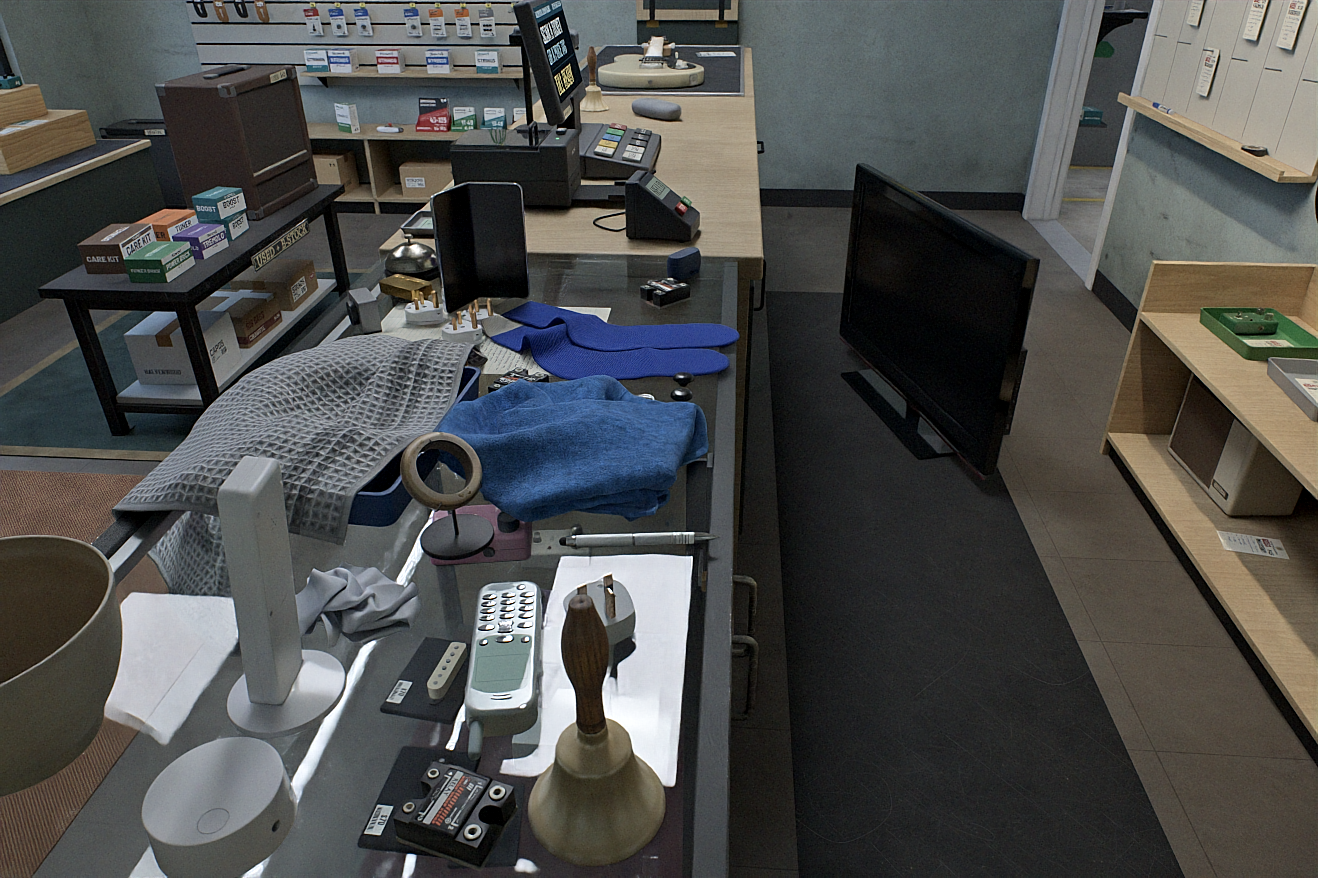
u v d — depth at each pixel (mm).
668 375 1044
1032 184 4668
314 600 671
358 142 4996
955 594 2153
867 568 2239
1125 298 3538
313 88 4868
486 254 1229
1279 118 2551
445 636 1811
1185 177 3107
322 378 962
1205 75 2936
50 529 2395
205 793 514
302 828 1613
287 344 3414
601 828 511
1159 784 1687
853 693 1882
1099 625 2062
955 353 2566
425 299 1243
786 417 2908
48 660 506
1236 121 2770
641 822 522
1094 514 2441
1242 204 2754
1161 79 3270
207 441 851
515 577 1775
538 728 1516
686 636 1067
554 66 1767
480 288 1254
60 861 1559
